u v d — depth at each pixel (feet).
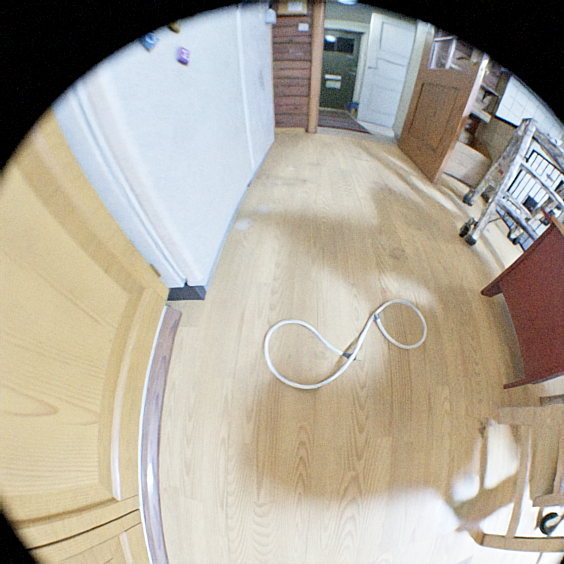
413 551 0.957
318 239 2.054
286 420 1.423
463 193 3.136
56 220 0.300
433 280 1.924
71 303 0.495
